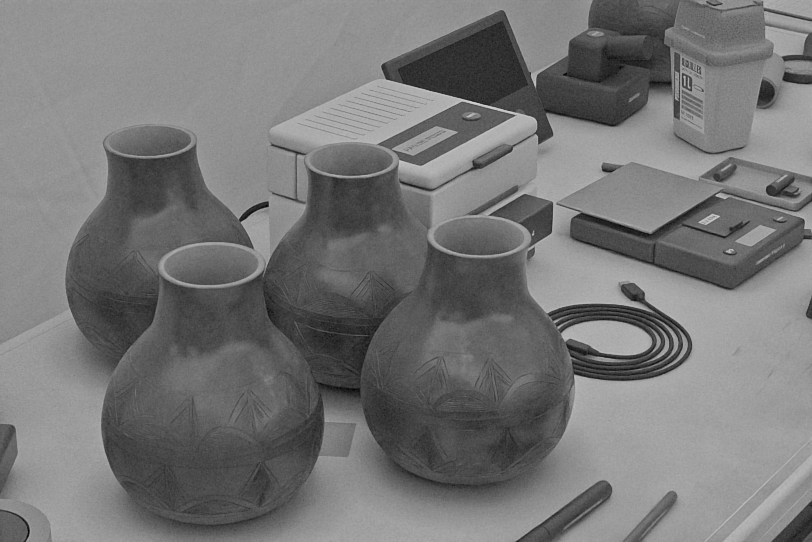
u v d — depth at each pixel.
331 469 1.700
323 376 1.791
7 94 1.991
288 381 1.577
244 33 2.302
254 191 2.400
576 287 2.036
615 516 1.635
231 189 2.361
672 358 1.885
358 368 1.773
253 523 1.621
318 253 1.766
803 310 1.991
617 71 2.496
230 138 2.333
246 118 2.349
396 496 1.661
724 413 1.796
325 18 2.427
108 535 1.603
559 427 1.648
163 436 1.543
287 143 1.979
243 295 1.551
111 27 2.108
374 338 1.672
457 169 1.916
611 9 2.552
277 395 1.563
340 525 1.619
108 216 1.813
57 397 1.813
